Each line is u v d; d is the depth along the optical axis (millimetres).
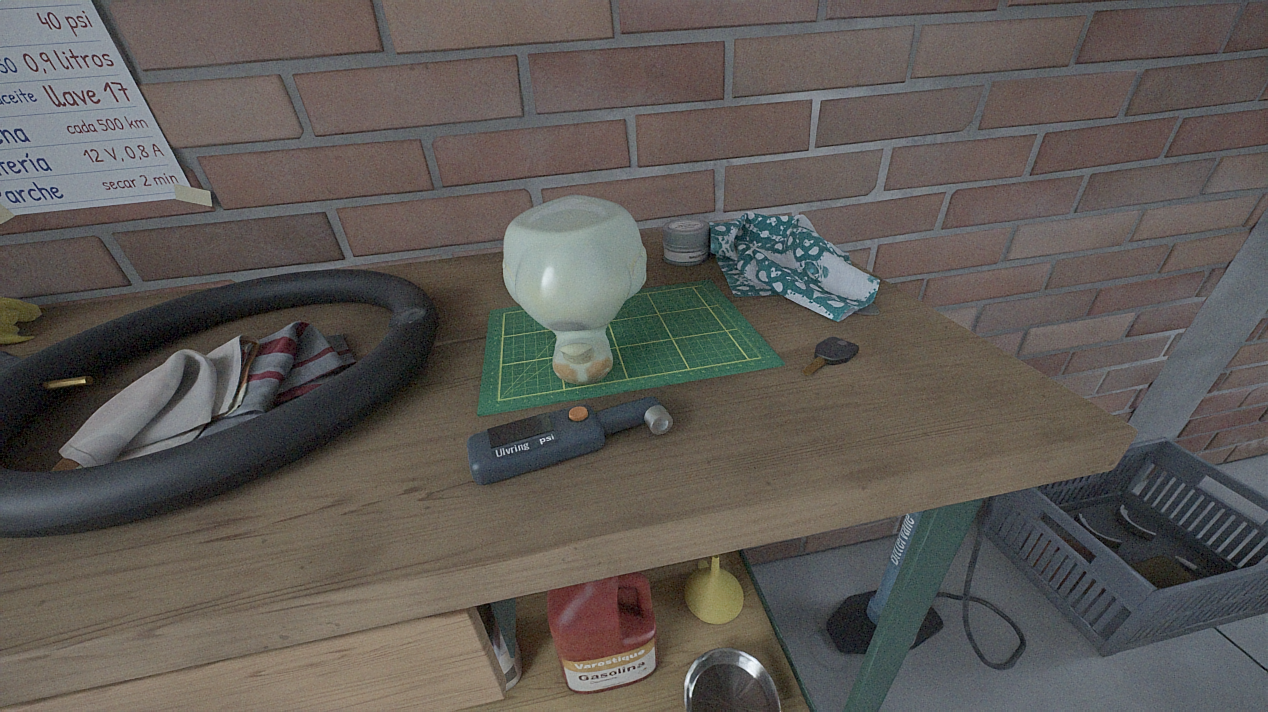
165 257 590
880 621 533
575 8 537
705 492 275
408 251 644
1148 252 886
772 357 384
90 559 264
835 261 478
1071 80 687
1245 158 816
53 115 500
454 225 634
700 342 412
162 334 472
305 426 308
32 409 376
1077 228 827
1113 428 296
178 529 278
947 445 293
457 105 564
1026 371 351
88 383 393
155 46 488
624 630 760
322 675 313
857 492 272
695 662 804
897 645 484
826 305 437
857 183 708
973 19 624
